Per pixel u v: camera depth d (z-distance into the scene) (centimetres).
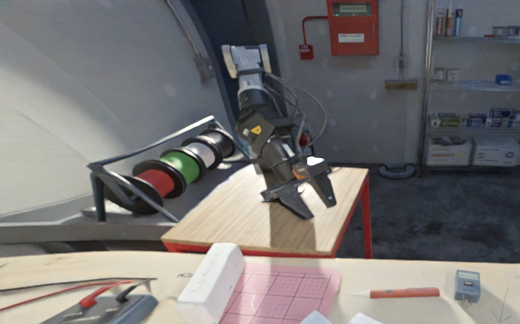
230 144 122.9
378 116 283.8
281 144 54.1
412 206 237.0
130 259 60.7
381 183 273.7
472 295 49.6
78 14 111.5
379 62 253.0
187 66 144.5
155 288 53.6
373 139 299.1
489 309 49.8
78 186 101.5
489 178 282.3
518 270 58.0
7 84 95.5
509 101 268.7
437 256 183.9
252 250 65.0
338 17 221.2
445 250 189.0
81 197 95.5
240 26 224.5
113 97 111.8
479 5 222.0
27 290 55.8
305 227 69.7
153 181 86.7
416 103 274.2
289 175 54.6
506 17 226.0
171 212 96.2
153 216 94.0
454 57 247.3
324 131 296.2
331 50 237.2
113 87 112.4
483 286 54.4
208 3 218.7
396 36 239.0
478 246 192.6
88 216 94.3
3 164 92.3
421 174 283.1
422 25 232.6
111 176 76.6
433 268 58.5
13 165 93.2
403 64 253.0
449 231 207.0
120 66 115.9
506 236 202.0
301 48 242.4
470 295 49.7
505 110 261.6
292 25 236.3
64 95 101.9
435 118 255.8
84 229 83.3
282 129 54.7
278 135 53.3
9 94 95.1
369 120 286.7
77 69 106.0
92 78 108.2
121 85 114.7
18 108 95.4
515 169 300.8
